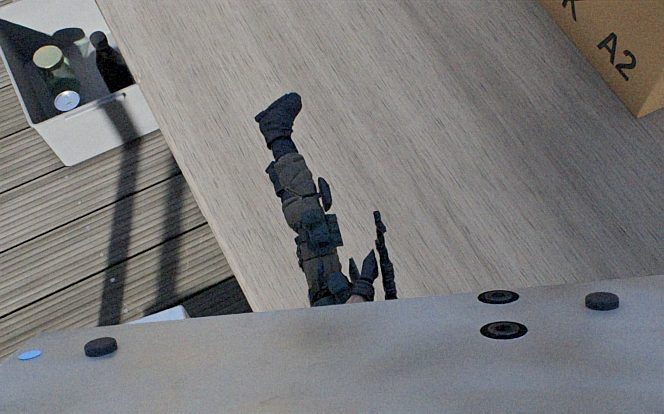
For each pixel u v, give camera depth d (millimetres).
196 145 537
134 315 1388
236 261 493
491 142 533
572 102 549
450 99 552
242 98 556
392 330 125
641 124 538
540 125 540
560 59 568
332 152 532
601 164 523
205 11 598
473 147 532
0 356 1355
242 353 121
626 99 540
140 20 594
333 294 195
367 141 536
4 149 1569
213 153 533
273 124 198
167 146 1565
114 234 1469
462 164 525
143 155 1556
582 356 106
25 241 1473
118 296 1407
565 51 571
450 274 486
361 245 497
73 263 1441
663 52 482
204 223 1487
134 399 107
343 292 190
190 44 582
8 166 1549
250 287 484
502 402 94
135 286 1416
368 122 544
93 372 120
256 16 594
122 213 1491
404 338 121
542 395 95
